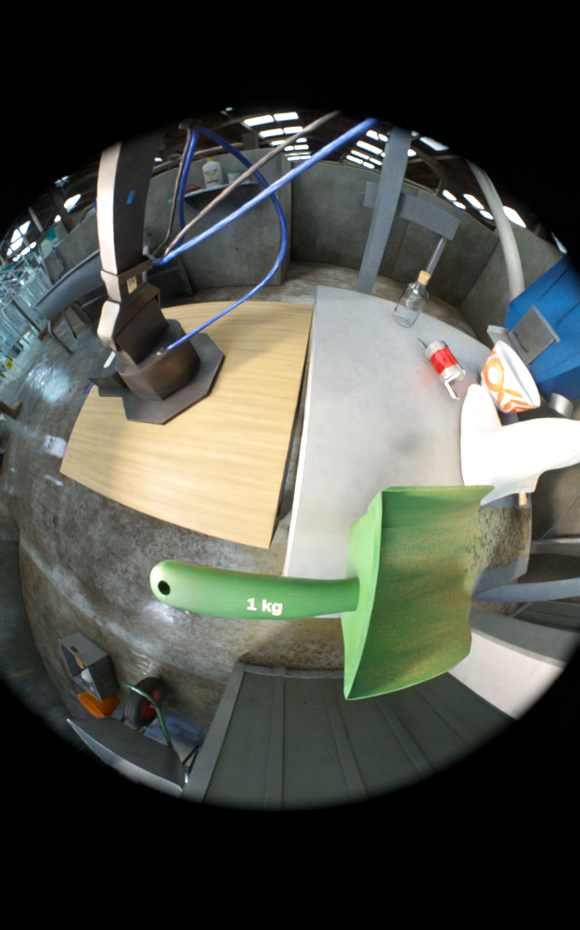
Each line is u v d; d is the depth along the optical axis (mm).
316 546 160
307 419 192
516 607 464
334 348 219
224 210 586
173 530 770
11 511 762
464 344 236
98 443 279
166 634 621
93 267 492
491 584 127
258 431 274
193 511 246
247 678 479
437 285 1187
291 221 987
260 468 259
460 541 148
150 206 399
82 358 1176
